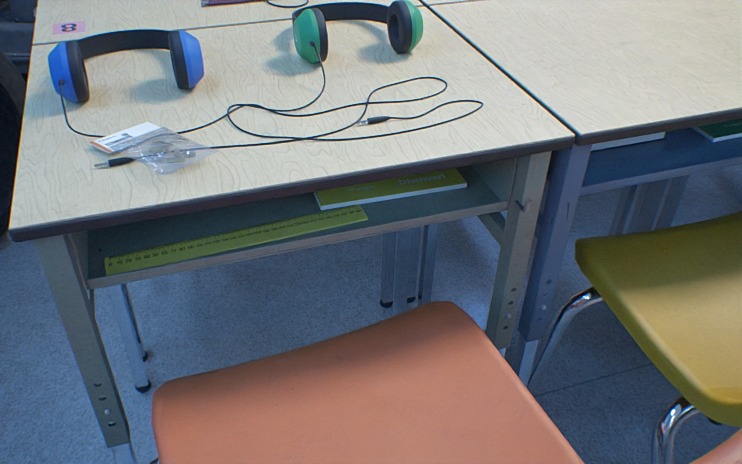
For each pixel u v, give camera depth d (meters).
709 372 0.821
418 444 0.745
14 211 0.632
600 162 0.960
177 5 1.080
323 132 0.761
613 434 1.278
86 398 1.324
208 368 1.390
